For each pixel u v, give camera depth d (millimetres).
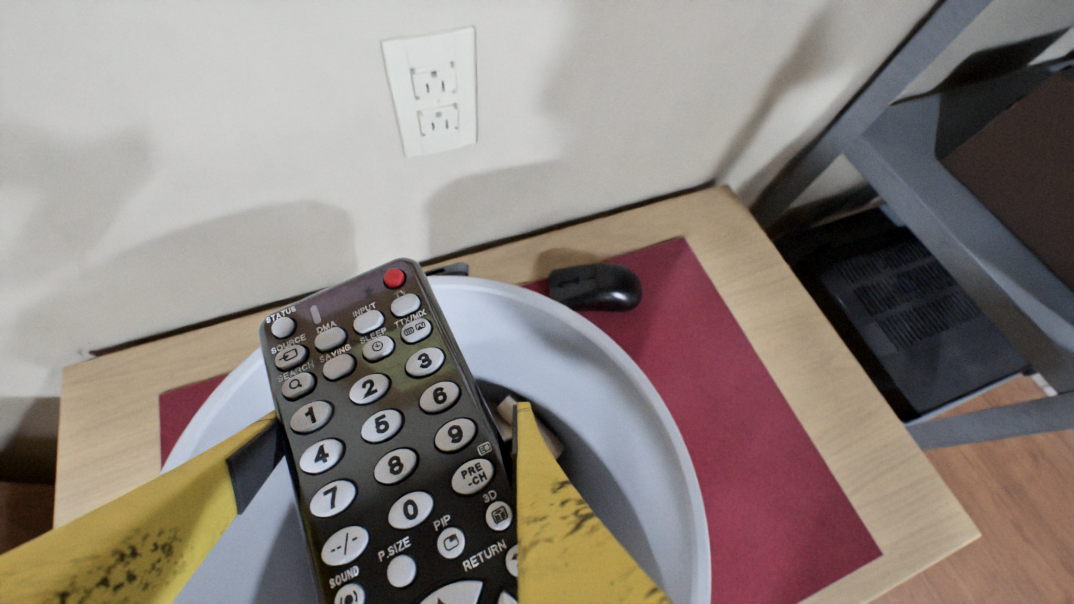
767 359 541
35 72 257
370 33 306
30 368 482
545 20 346
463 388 108
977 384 737
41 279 385
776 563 438
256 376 245
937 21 490
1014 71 738
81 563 61
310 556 93
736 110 545
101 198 340
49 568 60
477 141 432
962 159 554
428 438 103
